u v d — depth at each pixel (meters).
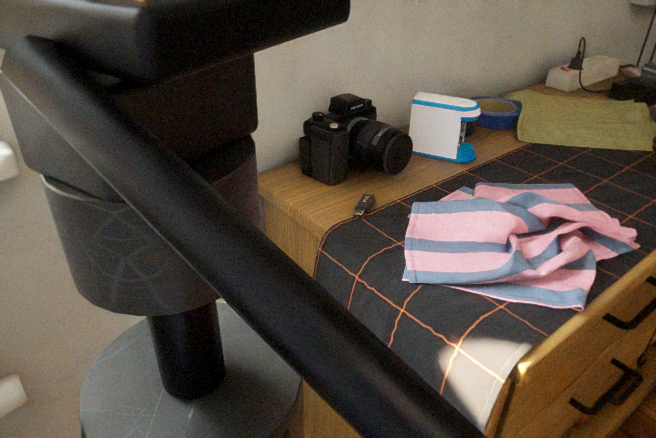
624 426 1.325
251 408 0.197
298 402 0.206
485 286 0.554
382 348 0.072
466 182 0.760
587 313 0.522
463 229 0.624
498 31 1.029
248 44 0.108
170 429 0.189
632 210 0.695
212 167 0.148
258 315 0.073
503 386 0.516
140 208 0.082
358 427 0.068
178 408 0.197
